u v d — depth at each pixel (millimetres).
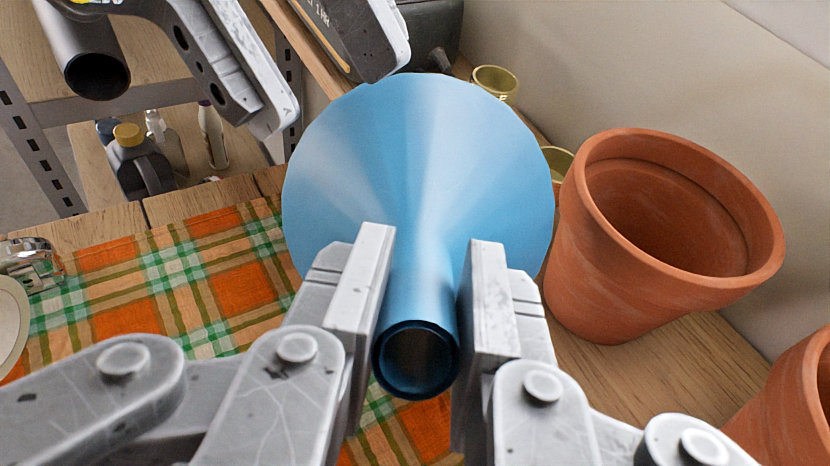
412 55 364
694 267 249
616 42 297
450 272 116
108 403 51
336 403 59
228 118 134
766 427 182
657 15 269
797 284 252
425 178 149
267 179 668
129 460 54
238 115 130
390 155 157
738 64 242
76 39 539
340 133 174
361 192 153
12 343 463
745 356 275
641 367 259
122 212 595
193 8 120
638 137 242
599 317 237
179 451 56
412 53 362
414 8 339
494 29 385
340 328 68
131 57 703
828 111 217
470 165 159
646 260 188
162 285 543
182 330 516
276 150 1156
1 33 687
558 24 330
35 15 725
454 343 93
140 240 574
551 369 66
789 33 192
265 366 59
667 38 269
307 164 181
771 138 241
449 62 388
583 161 218
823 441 153
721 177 239
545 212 190
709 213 245
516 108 387
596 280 218
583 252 210
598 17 302
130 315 516
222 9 121
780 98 232
